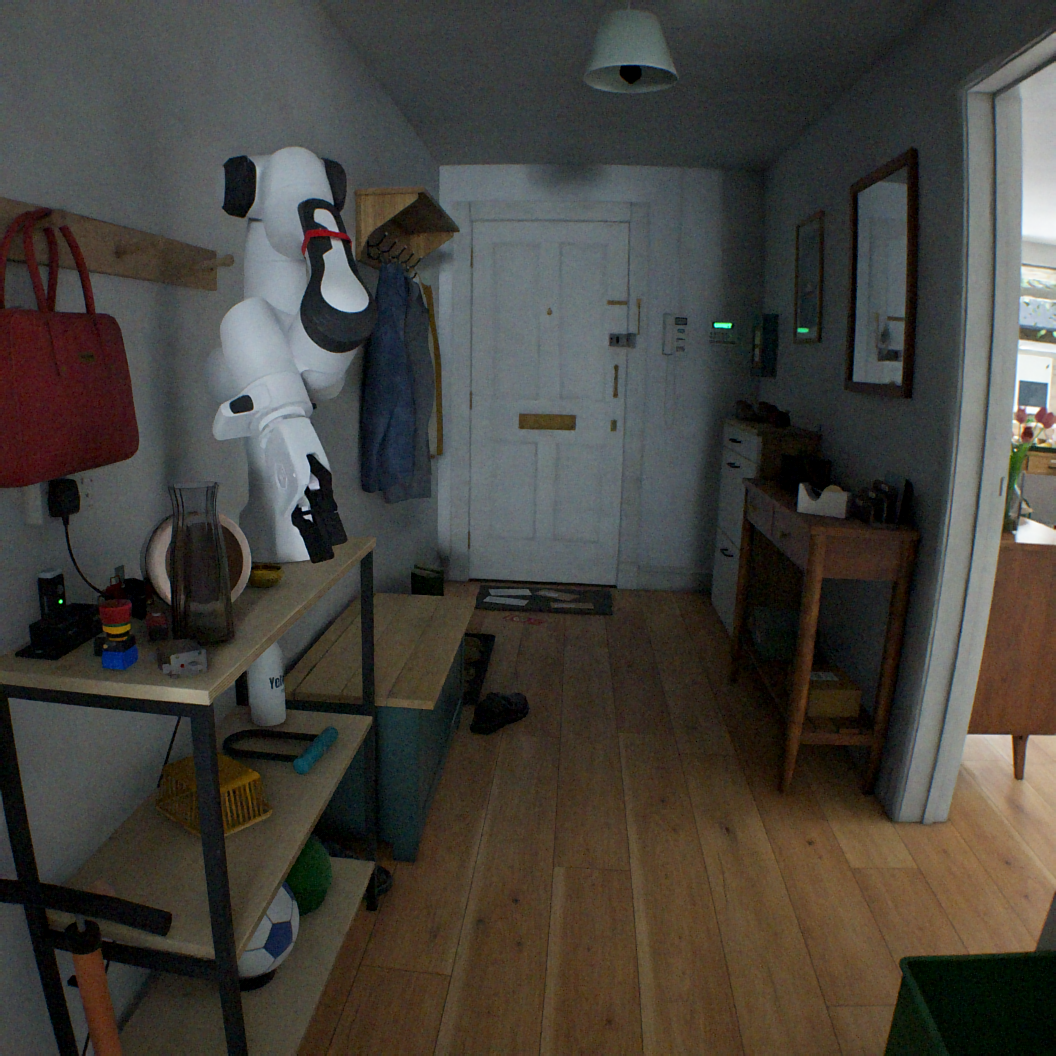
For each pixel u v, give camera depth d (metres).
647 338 4.485
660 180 4.281
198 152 1.583
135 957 1.090
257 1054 1.342
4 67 0.971
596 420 4.660
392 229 3.288
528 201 4.416
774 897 1.975
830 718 2.515
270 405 1.090
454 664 2.774
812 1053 1.453
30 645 1.084
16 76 0.999
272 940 1.445
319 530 1.065
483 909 1.986
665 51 2.050
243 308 1.125
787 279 3.800
